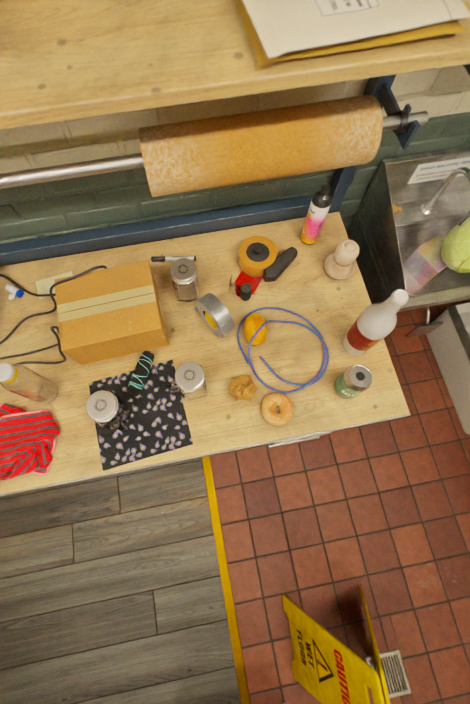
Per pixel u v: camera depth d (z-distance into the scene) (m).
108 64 0.491
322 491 1.732
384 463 1.772
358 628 1.553
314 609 1.576
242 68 0.488
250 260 1.045
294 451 1.792
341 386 0.908
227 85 0.483
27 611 1.576
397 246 1.044
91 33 0.512
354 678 1.099
